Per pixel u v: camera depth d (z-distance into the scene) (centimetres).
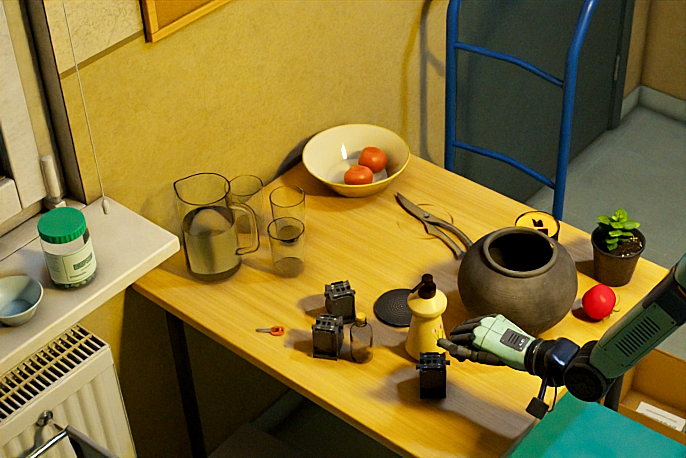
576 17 328.5
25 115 187.6
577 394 171.3
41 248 193.9
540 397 169.5
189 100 213.6
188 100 213.4
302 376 197.2
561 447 218.3
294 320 208.3
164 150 213.7
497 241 206.7
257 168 238.3
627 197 351.7
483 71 297.6
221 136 225.1
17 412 191.5
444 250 222.0
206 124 220.1
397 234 226.4
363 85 256.8
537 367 174.3
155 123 208.8
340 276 217.3
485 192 235.9
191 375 235.6
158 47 201.7
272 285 216.0
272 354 201.7
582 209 348.0
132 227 197.5
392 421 188.4
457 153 300.6
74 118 192.7
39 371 198.9
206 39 210.6
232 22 214.3
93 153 199.5
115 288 187.3
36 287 181.1
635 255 205.5
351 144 245.5
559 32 323.6
